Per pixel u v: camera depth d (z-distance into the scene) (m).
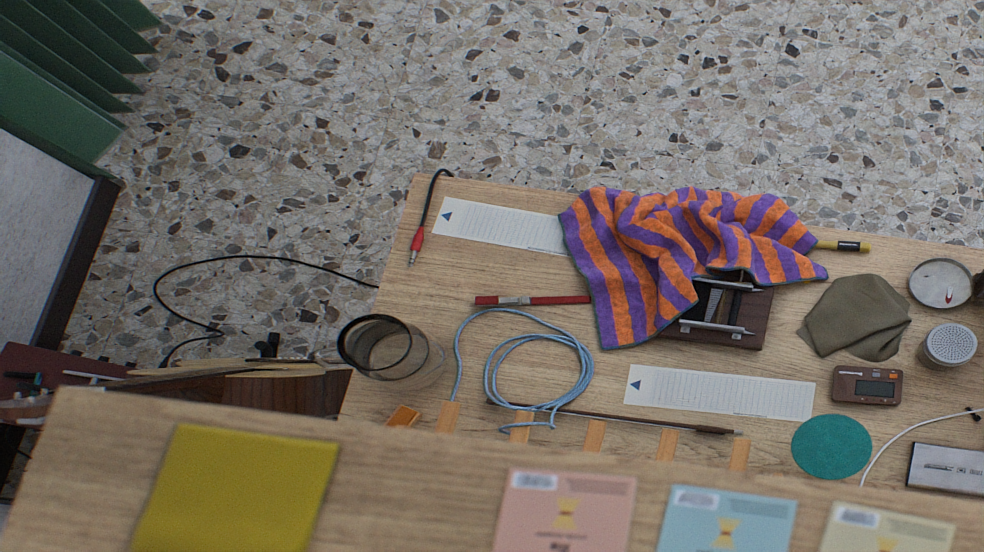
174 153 2.412
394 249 1.614
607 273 1.593
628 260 1.618
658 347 1.601
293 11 2.524
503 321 1.596
